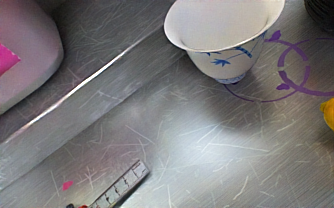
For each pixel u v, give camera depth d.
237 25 0.182
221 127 0.172
